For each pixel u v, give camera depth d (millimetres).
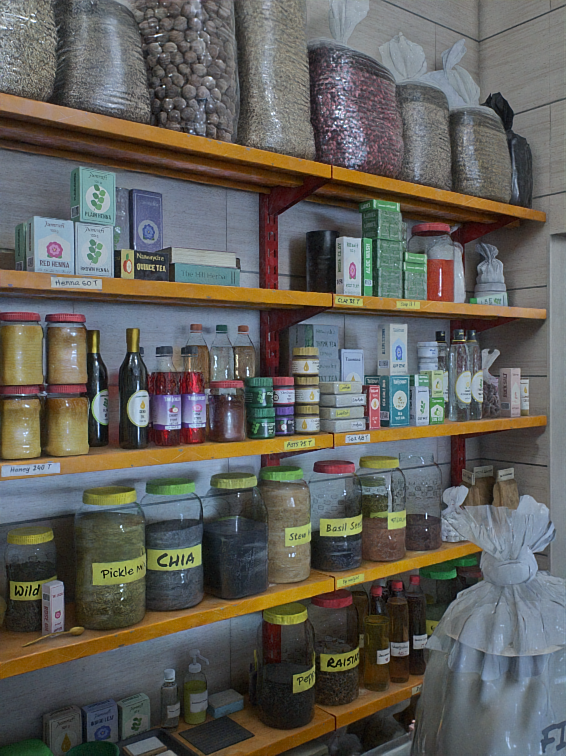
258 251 2182
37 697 1777
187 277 1697
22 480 1751
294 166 1879
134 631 1606
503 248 2761
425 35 2640
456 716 664
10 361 1463
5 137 1663
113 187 1594
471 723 657
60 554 1811
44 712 1788
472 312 2338
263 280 2167
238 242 2137
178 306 2013
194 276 1709
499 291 2655
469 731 655
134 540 1620
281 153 1877
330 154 2013
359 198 2206
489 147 2374
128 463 1595
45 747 1644
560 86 2567
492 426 2407
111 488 1697
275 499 1917
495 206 2409
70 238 1530
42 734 1785
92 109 1547
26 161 1752
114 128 1569
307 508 1956
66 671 1822
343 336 2399
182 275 1689
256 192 2176
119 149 1691
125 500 1625
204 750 1806
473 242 2821
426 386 2245
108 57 1553
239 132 1864
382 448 2516
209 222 2074
